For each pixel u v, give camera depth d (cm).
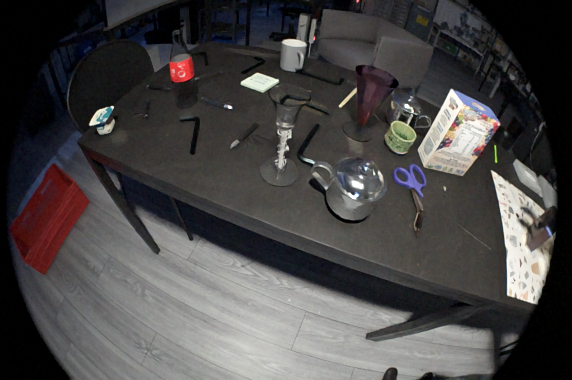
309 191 45.4
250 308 101.0
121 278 99.5
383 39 123.4
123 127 51.9
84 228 110.3
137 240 111.9
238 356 88.2
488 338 90.2
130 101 58.3
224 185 44.5
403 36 155.1
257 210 42.2
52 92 194.2
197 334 91.4
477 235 43.2
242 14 352.7
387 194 46.8
